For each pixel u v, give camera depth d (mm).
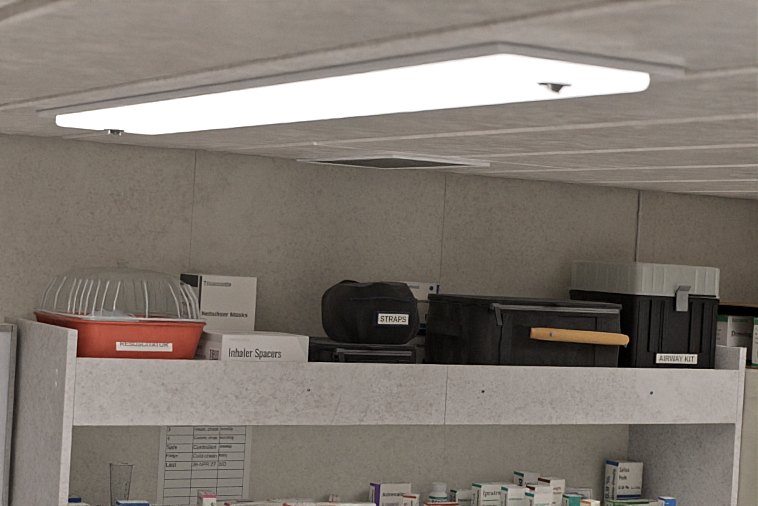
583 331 3389
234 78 1842
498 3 1190
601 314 3457
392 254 3600
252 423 3018
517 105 1968
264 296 3445
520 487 3489
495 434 3746
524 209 3774
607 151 2686
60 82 2011
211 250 3381
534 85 1530
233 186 3402
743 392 3625
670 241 3995
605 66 1459
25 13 1417
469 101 1725
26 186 3179
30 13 1408
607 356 3472
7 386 3050
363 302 3240
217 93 1942
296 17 1324
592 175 3418
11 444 3084
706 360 3647
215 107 1990
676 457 3784
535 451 3804
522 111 2043
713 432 3679
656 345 3576
